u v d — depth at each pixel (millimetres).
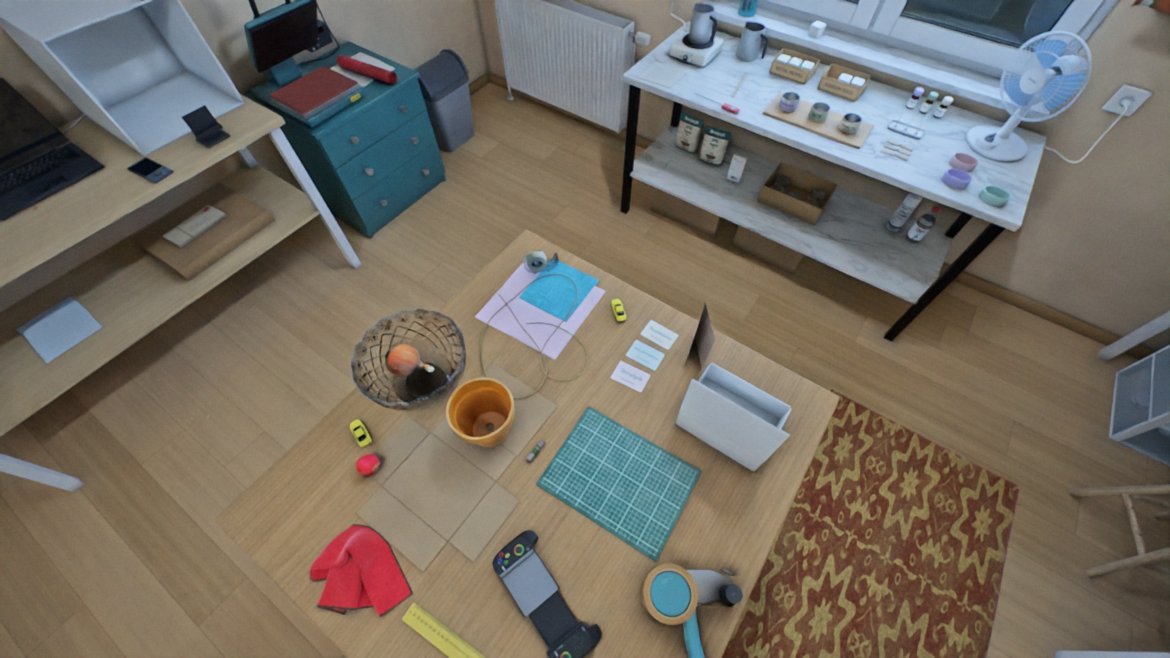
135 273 1990
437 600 936
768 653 1625
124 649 1624
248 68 2213
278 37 1926
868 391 2164
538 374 1206
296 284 2473
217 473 1946
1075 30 1692
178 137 1752
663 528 1008
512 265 1398
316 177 2461
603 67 2703
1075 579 1758
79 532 1822
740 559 979
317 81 2168
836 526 1848
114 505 1876
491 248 2615
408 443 1104
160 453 1989
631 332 1275
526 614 912
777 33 2114
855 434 2048
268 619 1673
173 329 2319
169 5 1632
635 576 961
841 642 1644
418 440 1108
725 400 927
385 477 1062
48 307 1894
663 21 2454
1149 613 1701
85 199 1578
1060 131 1861
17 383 1715
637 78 2079
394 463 1079
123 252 2052
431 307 2400
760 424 915
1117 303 2162
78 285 1954
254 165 2356
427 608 929
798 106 1953
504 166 2985
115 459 1974
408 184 2654
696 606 933
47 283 1995
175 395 2131
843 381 2191
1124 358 2266
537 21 2741
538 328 1280
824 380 2193
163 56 1907
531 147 3087
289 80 2207
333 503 1033
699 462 1087
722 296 2449
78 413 2082
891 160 1791
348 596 923
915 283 2143
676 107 2656
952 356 2266
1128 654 1413
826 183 2374
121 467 1957
